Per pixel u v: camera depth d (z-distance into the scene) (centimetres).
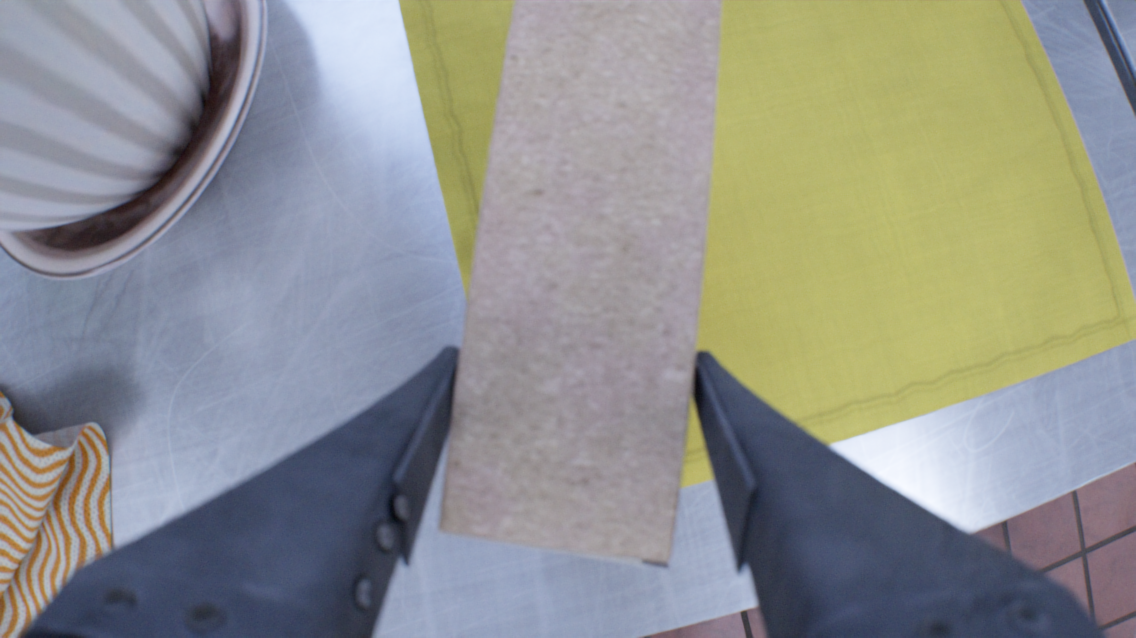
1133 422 22.0
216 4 26.2
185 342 25.7
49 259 23.9
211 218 26.2
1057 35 24.0
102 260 23.4
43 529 25.2
